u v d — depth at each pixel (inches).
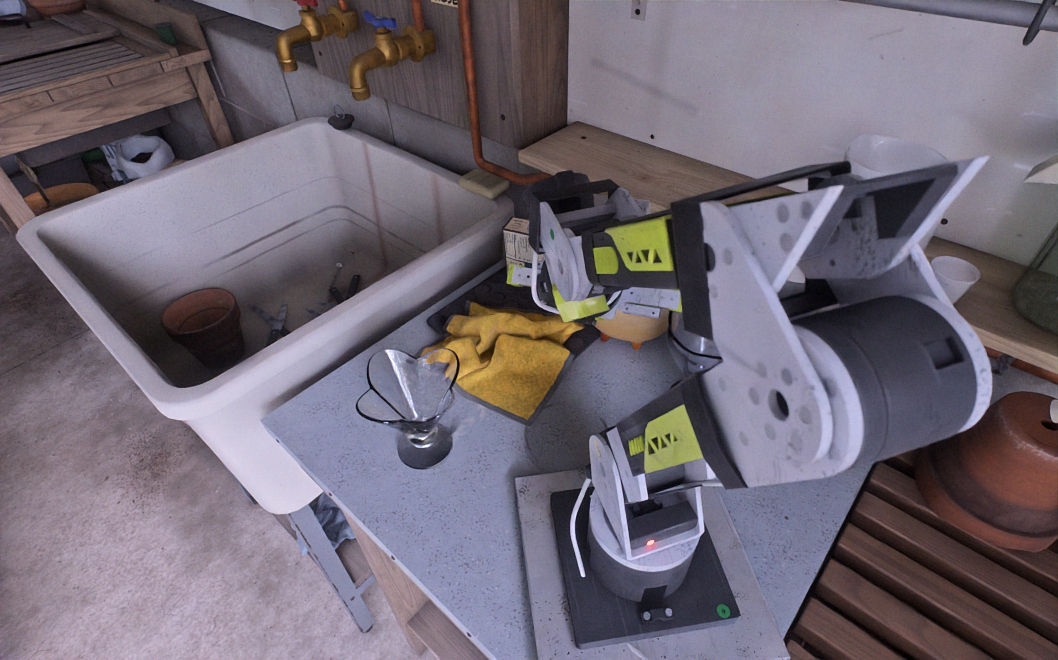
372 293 30.18
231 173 44.03
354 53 40.89
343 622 50.07
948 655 19.06
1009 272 24.63
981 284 24.07
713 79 30.01
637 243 11.29
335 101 49.11
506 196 37.49
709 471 15.80
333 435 26.29
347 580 43.37
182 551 55.20
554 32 33.31
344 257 53.73
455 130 40.31
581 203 19.14
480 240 34.77
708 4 28.18
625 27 31.78
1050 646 19.19
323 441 26.05
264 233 47.92
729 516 22.19
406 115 43.25
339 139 46.58
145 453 63.77
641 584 18.37
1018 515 20.66
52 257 33.27
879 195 7.92
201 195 43.01
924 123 24.81
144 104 58.55
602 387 28.10
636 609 19.10
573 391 27.95
